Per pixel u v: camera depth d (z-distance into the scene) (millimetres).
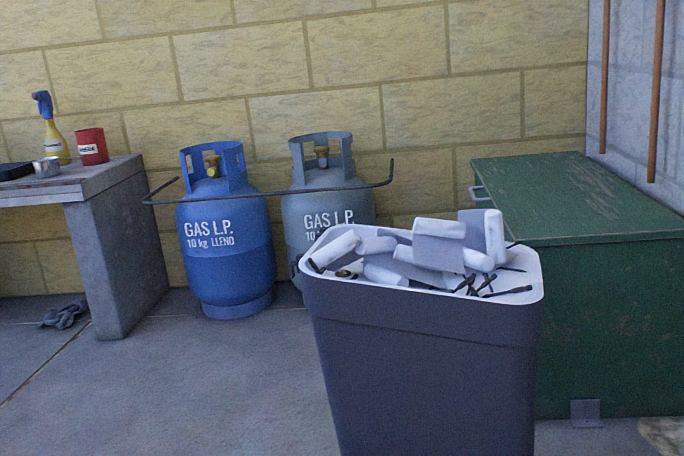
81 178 1688
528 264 867
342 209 1732
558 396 1240
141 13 1913
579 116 1884
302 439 1285
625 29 1507
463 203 2009
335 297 806
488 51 1848
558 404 1246
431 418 846
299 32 1885
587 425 1225
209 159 1836
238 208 1790
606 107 1612
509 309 746
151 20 1917
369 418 874
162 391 1530
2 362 1780
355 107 1942
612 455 1140
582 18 1793
